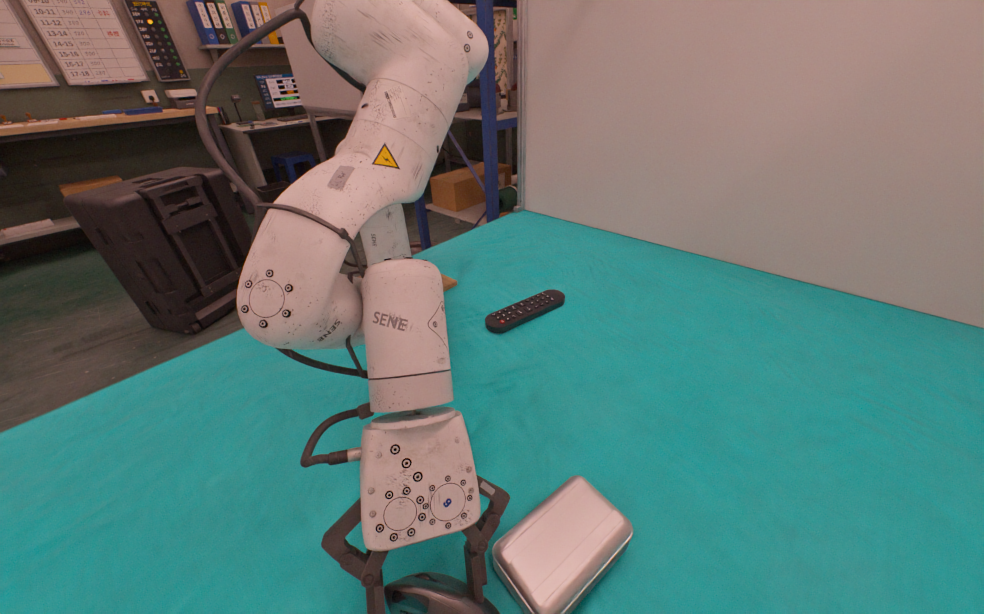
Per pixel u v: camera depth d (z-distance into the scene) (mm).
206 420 551
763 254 833
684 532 396
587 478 451
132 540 412
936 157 605
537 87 1030
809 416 513
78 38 2741
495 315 707
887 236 685
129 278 1828
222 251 2094
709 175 838
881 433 486
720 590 353
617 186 997
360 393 583
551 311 749
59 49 2697
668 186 908
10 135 2440
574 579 325
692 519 407
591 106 951
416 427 313
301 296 272
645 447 483
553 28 931
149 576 382
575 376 595
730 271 854
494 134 1358
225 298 2117
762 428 500
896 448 468
